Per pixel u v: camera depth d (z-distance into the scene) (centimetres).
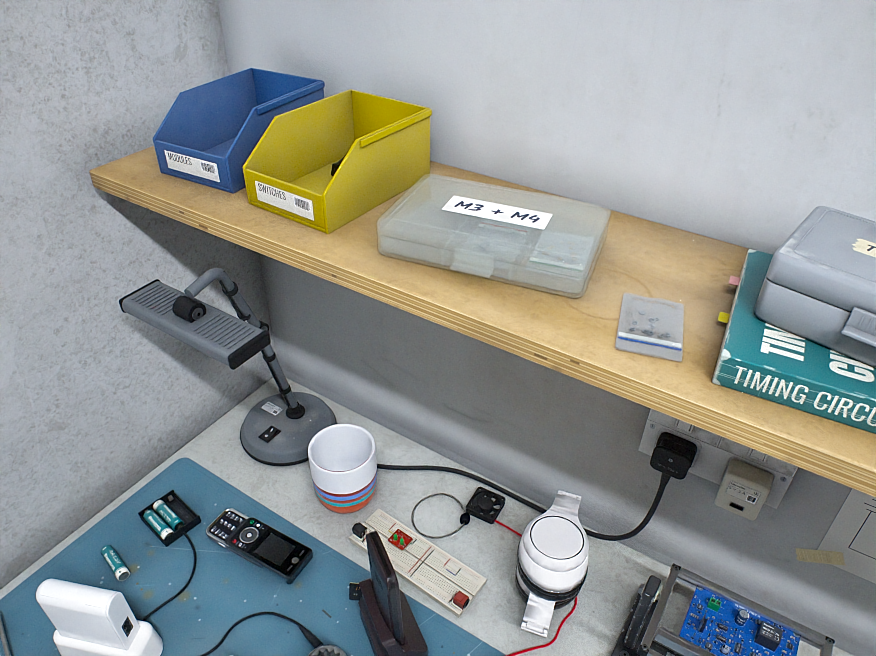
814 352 39.4
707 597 62.3
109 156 69.0
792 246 39.9
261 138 57.9
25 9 56.9
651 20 50.0
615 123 55.8
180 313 63.0
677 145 53.8
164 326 63.2
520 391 78.7
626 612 72.0
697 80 50.4
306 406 94.6
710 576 76.7
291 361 103.7
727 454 64.7
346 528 80.4
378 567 59.0
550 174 61.8
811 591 69.4
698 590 62.9
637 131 55.1
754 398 39.4
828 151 47.8
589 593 73.8
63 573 74.0
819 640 58.1
